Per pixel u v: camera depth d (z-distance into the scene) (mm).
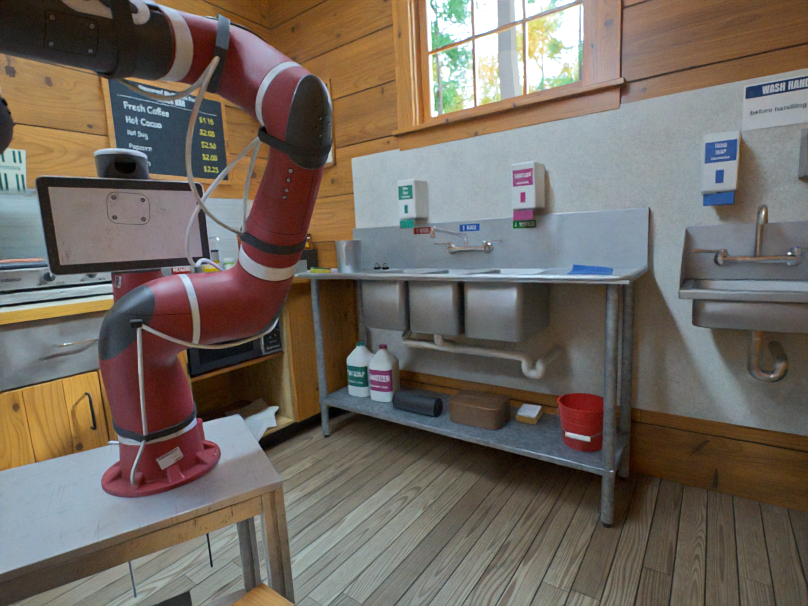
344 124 2518
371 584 1318
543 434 1776
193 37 551
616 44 1648
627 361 1719
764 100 1425
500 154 1988
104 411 1569
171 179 2280
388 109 2324
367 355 2316
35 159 1827
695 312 1370
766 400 1543
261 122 625
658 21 1574
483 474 1906
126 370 722
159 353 730
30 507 727
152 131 2190
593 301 1845
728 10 1454
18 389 1362
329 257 2750
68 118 1915
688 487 1726
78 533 653
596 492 1729
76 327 1481
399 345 2505
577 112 1767
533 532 1515
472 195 2100
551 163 1862
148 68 521
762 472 1590
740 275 1510
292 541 1529
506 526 1554
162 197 787
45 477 826
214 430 1012
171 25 524
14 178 1565
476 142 2047
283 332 2258
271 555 786
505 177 1990
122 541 653
